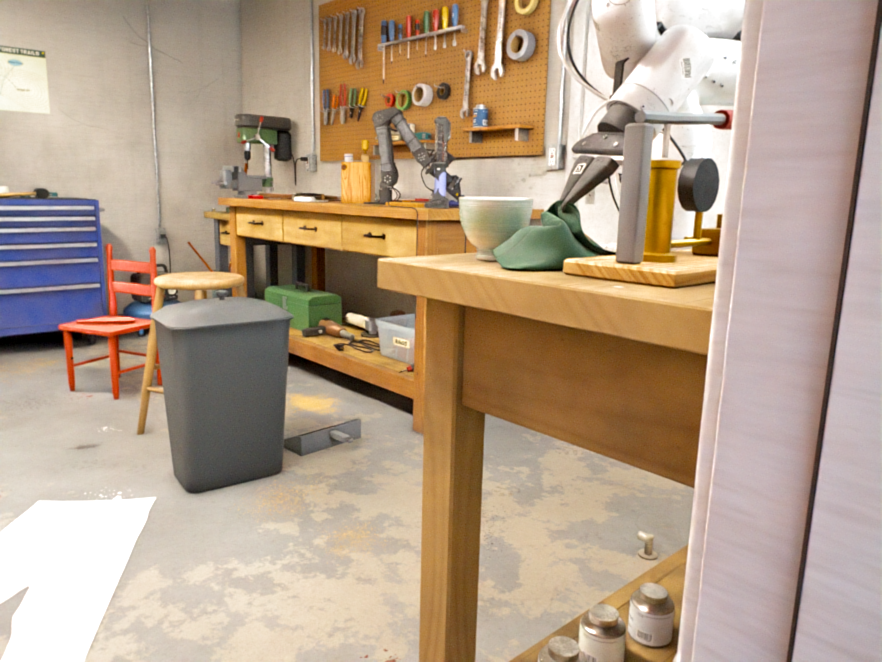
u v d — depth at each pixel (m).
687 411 0.654
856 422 0.231
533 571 1.757
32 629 1.476
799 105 0.244
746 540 0.278
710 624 0.294
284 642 1.461
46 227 3.746
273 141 4.243
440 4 3.234
